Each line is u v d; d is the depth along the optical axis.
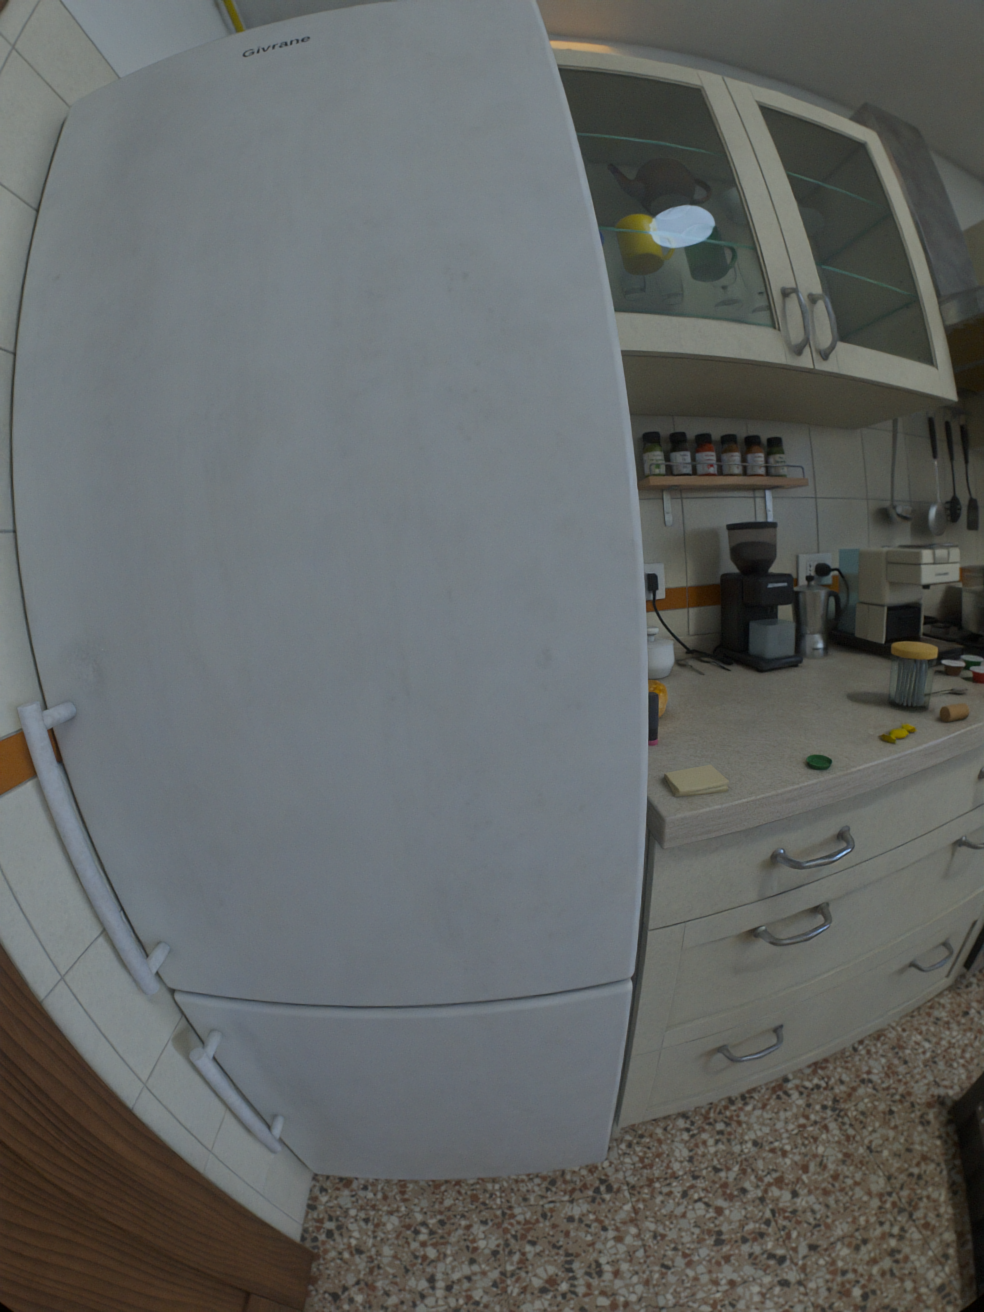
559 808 0.376
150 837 0.366
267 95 0.239
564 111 0.262
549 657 0.352
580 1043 0.444
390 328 0.301
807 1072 0.631
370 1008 0.426
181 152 0.246
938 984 0.584
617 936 0.409
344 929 0.392
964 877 0.522
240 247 0.277
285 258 0.282
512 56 0.243
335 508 0.324
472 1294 0.318
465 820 0.374
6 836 0.271
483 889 0.388
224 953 0.395
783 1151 0.478
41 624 0.323
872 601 0.794
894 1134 0.404
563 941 0.406
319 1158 0.504
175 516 0.316
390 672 0.348
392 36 0.230
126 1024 0.335
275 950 0.395
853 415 0.798
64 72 0.174
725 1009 0.517
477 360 0.309
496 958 0.406
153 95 0.220
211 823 0.365
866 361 0.575
